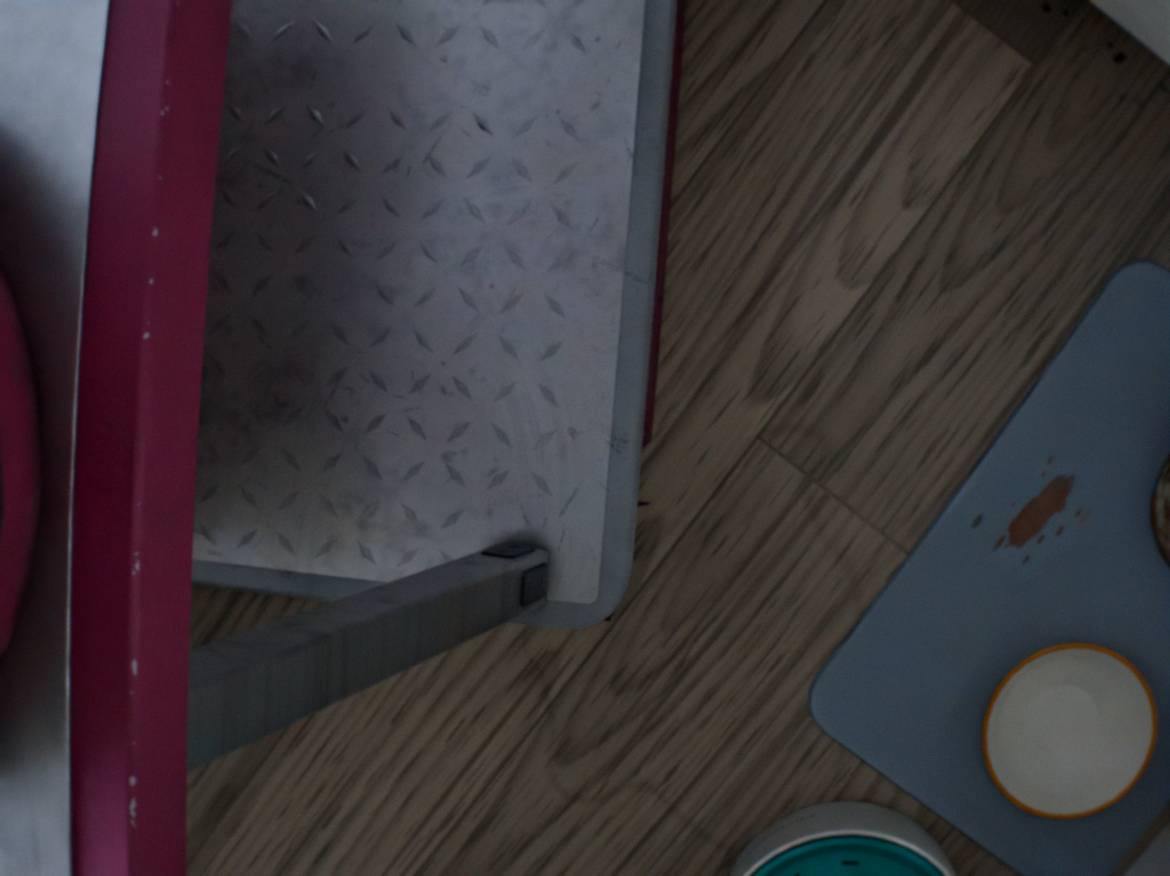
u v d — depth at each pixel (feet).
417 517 3.292
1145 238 3.528
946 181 3.581
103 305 0.910
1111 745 3.573
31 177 0.907
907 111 3.580
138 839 0.942
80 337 0.912
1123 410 3.559
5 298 0.899
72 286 0.909
